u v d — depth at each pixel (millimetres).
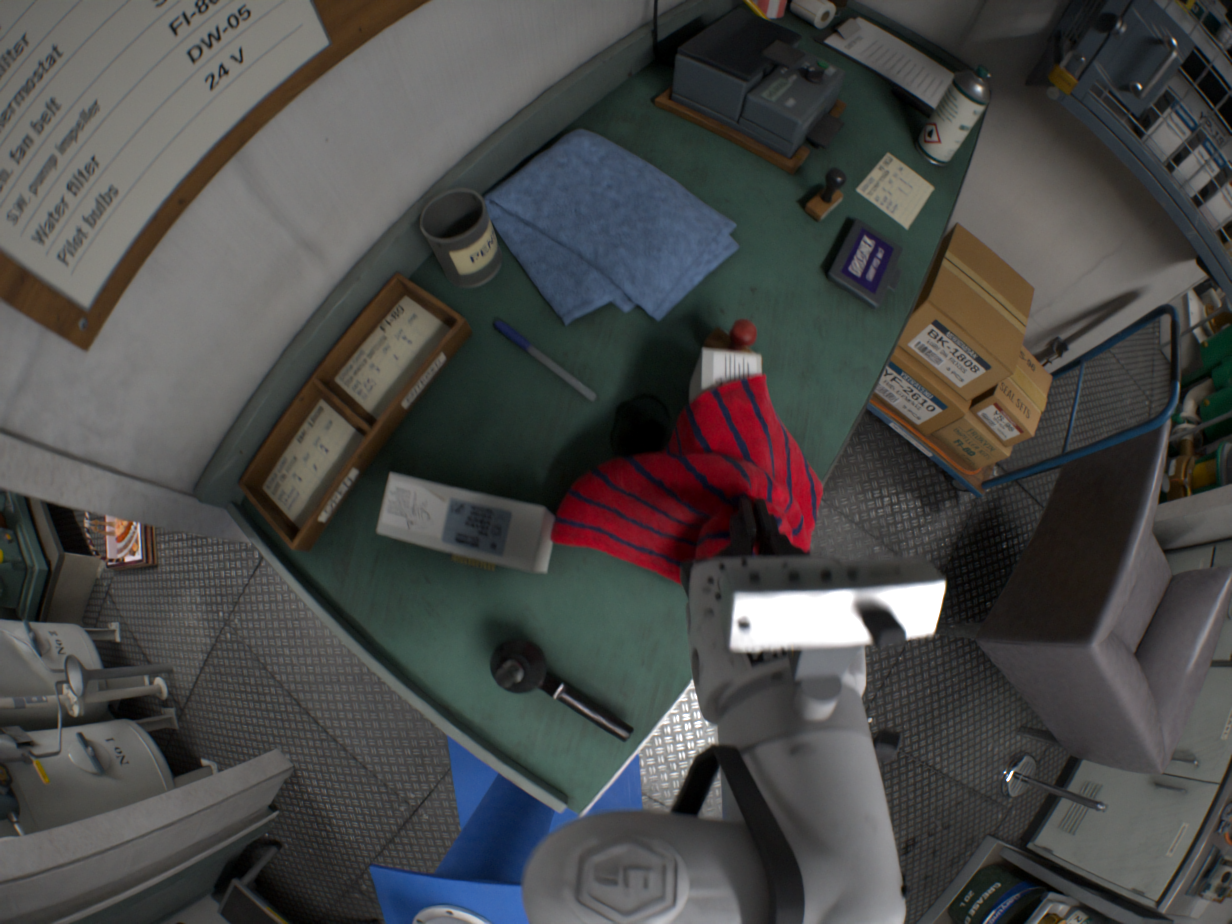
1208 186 334
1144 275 733
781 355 561
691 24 690
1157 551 908
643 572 507
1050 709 881
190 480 451
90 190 182
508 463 533
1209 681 659
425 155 503
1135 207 637
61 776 527
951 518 1422
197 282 341
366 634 489
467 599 500
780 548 333
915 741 1251
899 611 176
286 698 1289
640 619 495
